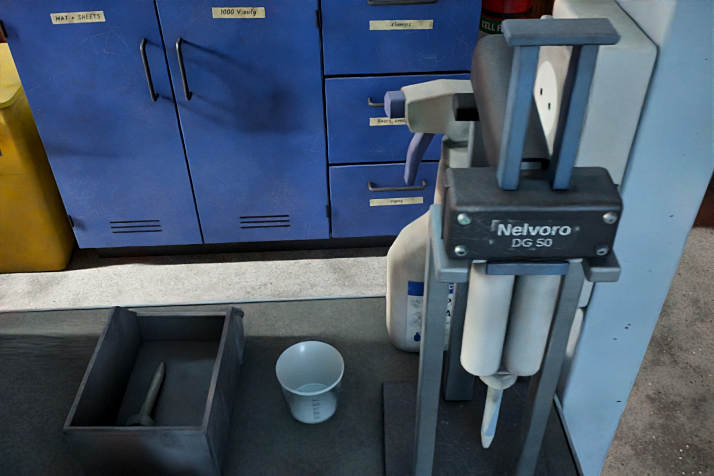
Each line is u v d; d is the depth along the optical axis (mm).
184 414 592
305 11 1592
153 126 1764
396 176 1894
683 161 444
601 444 642
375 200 1942
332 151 1834
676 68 403
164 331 653
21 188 1862
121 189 1882
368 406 598
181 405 599
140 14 1581
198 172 1858
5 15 1569
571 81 285
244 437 575
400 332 627
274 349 651
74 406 511
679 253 495
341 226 1996
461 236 320
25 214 1921
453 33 1641
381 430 579
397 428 573
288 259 2103
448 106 498
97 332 672
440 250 338
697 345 1808
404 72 1700
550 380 436
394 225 2002
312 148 1826
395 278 591
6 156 1795
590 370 574
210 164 1844
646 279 510
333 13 1598
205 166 1847
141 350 649
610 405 605
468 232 319
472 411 585
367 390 611
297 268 2070
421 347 429
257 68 1676
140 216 1942
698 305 1923
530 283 349
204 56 1651
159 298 1979
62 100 1708
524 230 317
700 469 1527
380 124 1788
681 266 2050
